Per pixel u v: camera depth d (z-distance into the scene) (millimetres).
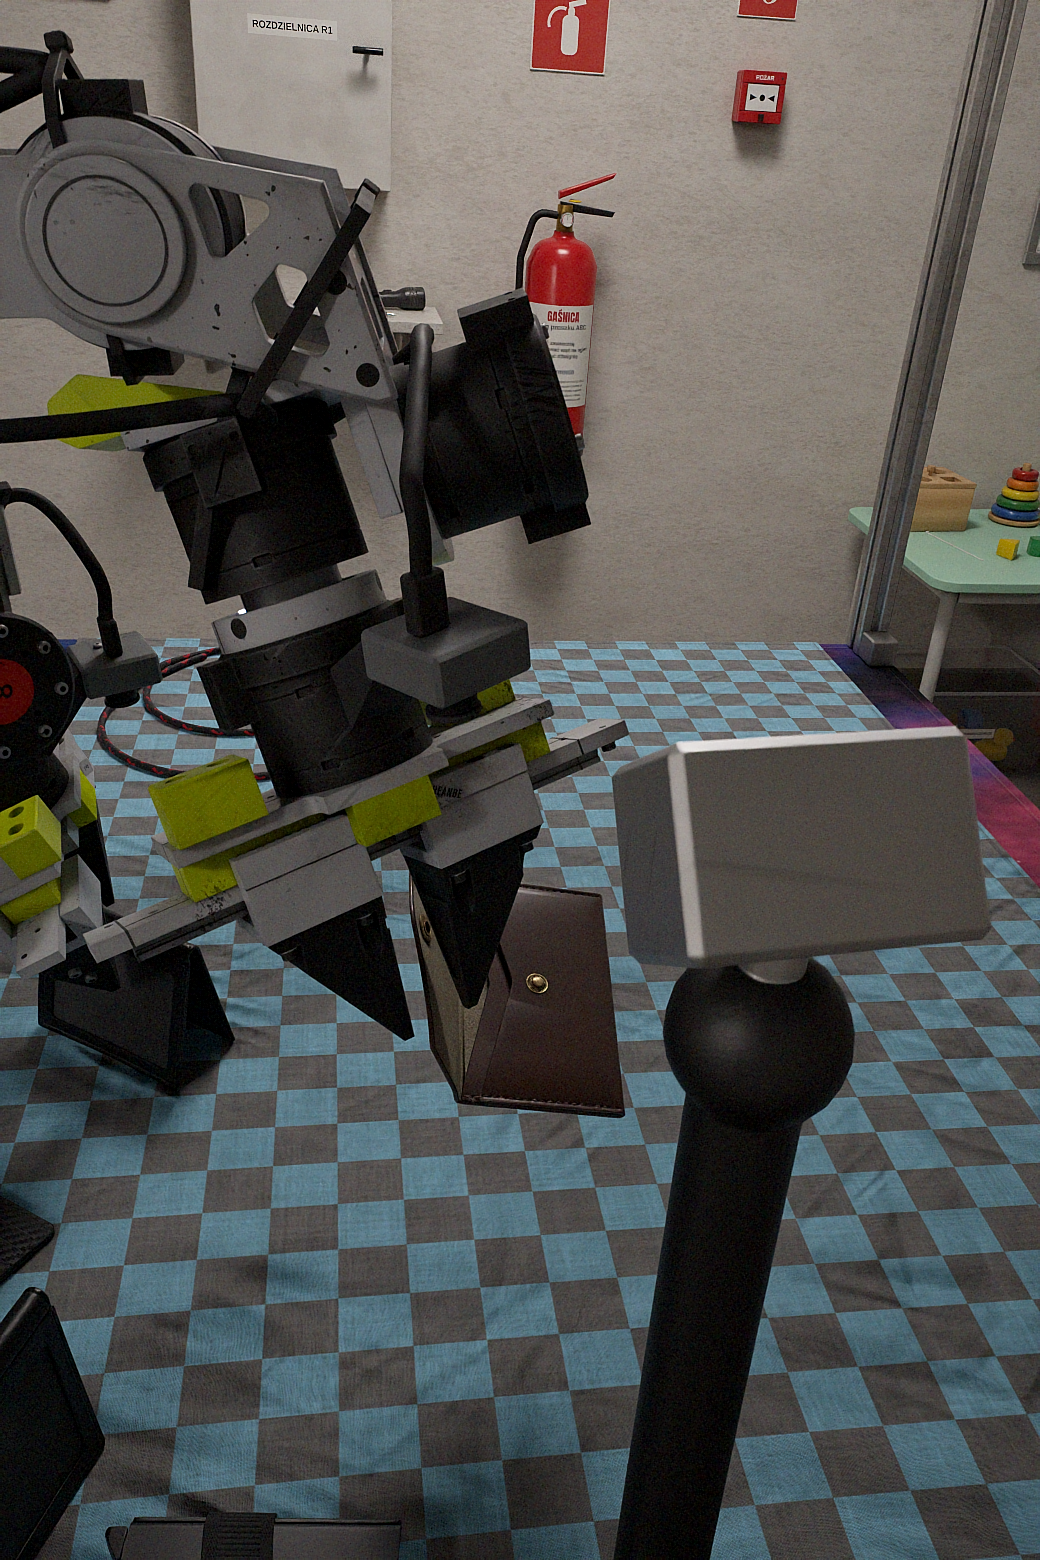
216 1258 567
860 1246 597
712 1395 209
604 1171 628
